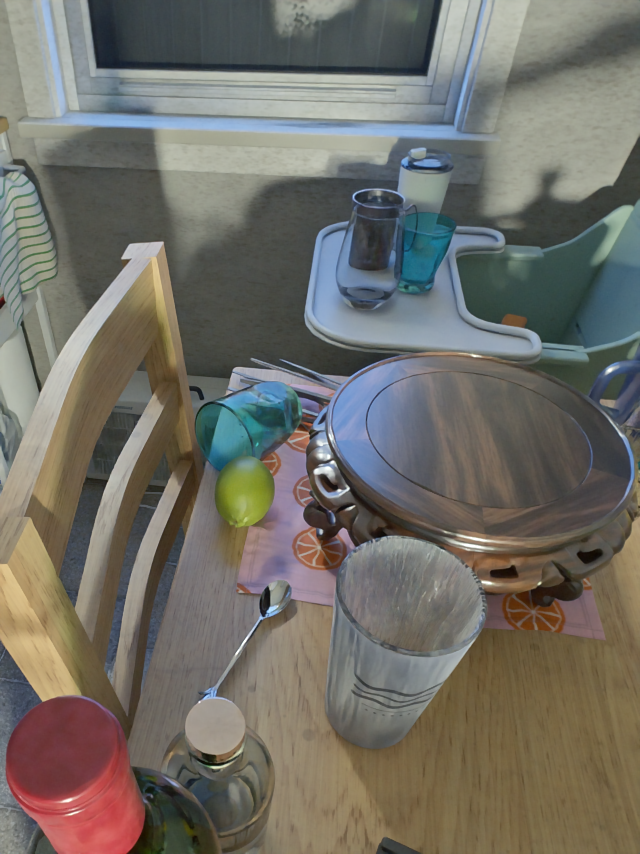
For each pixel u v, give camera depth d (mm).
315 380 720
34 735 144
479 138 1090
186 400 688
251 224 1306
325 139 1128
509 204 1196
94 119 1201
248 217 1296
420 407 502
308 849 402
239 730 304
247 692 479
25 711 1273
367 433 480
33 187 1203
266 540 586
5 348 1455
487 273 1131
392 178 1186
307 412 691
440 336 886
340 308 945
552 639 509
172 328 620
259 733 456
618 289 1015
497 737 452
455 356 554
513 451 463
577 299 1138
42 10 1095
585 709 467
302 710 469
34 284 1304
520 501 427
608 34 995
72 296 1503
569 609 529
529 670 490
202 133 1155
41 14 1100
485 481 441
